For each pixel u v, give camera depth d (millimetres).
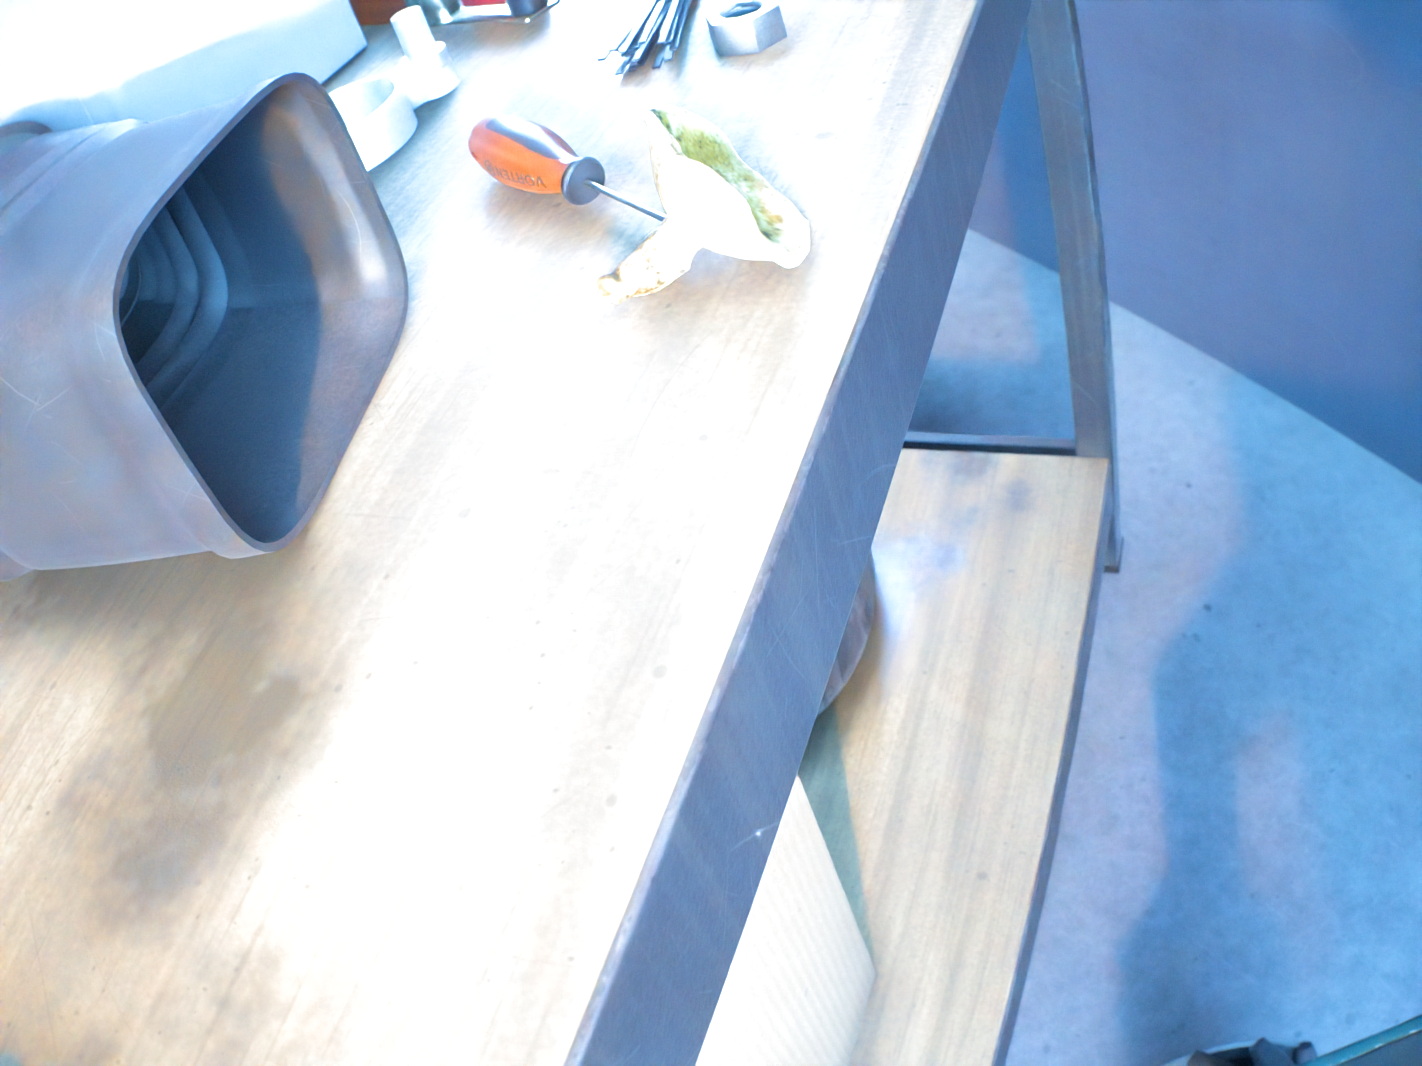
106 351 257
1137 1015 838
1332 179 973
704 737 255
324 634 301
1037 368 1358
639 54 488
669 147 325
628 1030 228
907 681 927
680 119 351
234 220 401
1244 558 1098
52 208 310
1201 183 1139
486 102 521
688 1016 255
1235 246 1151
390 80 532
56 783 291
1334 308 1071
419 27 521
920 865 817
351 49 631
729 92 457
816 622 314
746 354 333
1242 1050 680
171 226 423
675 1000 248
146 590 337
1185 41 1029
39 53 485
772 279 355
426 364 375
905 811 850
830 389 319
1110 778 985
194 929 246
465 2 622
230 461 360
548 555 298
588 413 333
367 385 372
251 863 256
